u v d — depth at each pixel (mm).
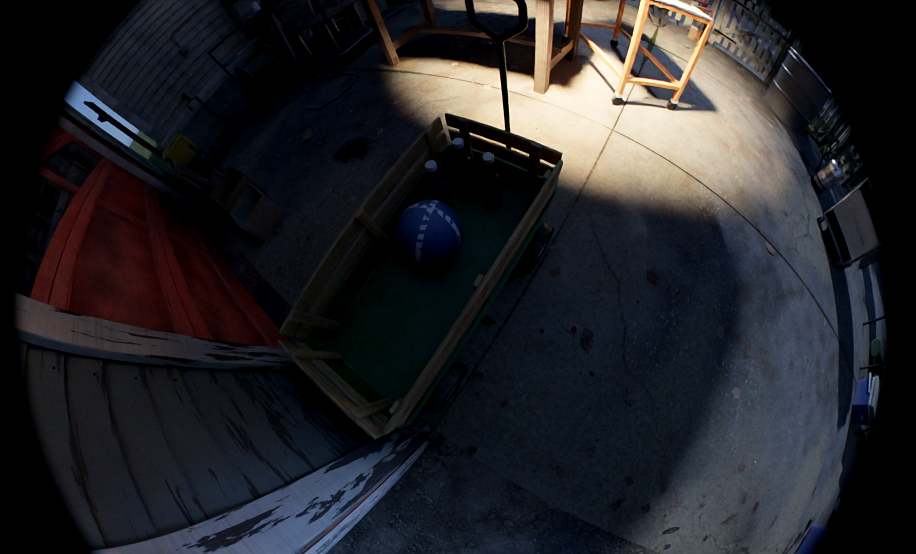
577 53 1267
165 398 272
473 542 820
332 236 1236
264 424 431
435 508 882
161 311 550
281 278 1253
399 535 875
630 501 738
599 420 849
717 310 817
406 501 909
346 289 812
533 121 1174
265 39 1560
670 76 884
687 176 956
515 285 1017
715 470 665
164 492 151
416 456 783
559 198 1058
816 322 593
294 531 243
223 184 1344
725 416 713
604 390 870
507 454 888
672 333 852
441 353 552
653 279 909
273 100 1844
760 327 737
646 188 990
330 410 668
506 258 601
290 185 1407
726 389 739
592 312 938
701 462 698
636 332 887
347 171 1321
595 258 977
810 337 601
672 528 648
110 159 708
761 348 717
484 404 945
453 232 695
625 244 963
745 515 521
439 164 818
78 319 146
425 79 1410
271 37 1370
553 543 762
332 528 332
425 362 786
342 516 363
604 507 760
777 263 750
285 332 644
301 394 632
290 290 1222
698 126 992
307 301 667
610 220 995
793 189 748
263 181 1489
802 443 479
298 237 1287
